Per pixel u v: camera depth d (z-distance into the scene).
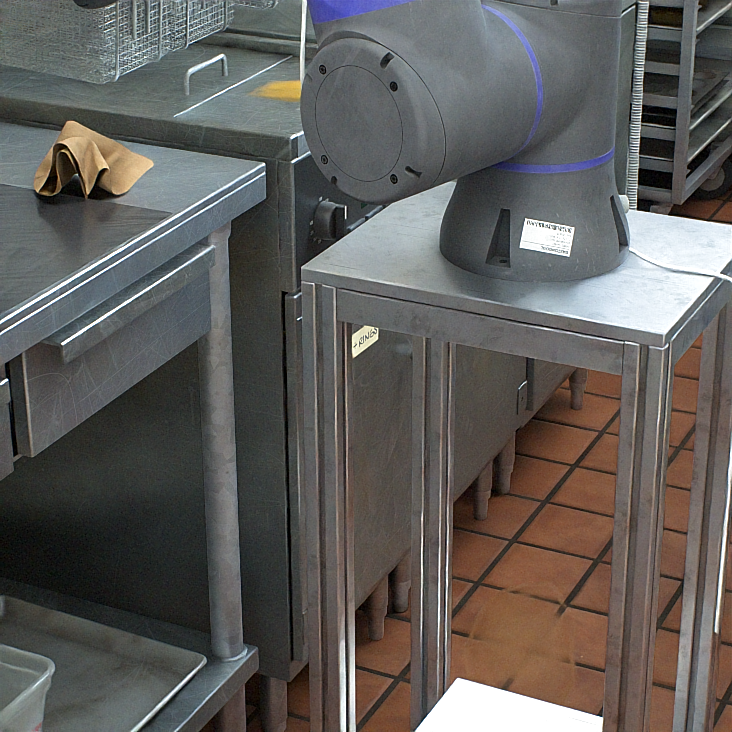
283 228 2.276
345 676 2.143
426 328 1.901
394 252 1.975
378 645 2.907
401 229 2.037
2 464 1.848
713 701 2.278
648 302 1.848
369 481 2.626
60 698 2.341
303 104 1.758
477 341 1.879
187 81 2.432
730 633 2.934
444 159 1.708
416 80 1.667
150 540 2.567
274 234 2.285
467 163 1.748
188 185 2.114
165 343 2.095
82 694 2.350
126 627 2.497
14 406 1.879
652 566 1.897
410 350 2.676
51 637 2.466
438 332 1.896
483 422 3.008
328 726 2.174
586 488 3.368
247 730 2.707
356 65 1.696
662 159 4.303
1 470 1.848
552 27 1.806
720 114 4.665
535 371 3.198
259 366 2.372
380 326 1.925
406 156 1.690
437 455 2.288
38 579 2.691
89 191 2.080
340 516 2.048
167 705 2.334
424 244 1.996
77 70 2.397
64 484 2.598
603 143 1.887
